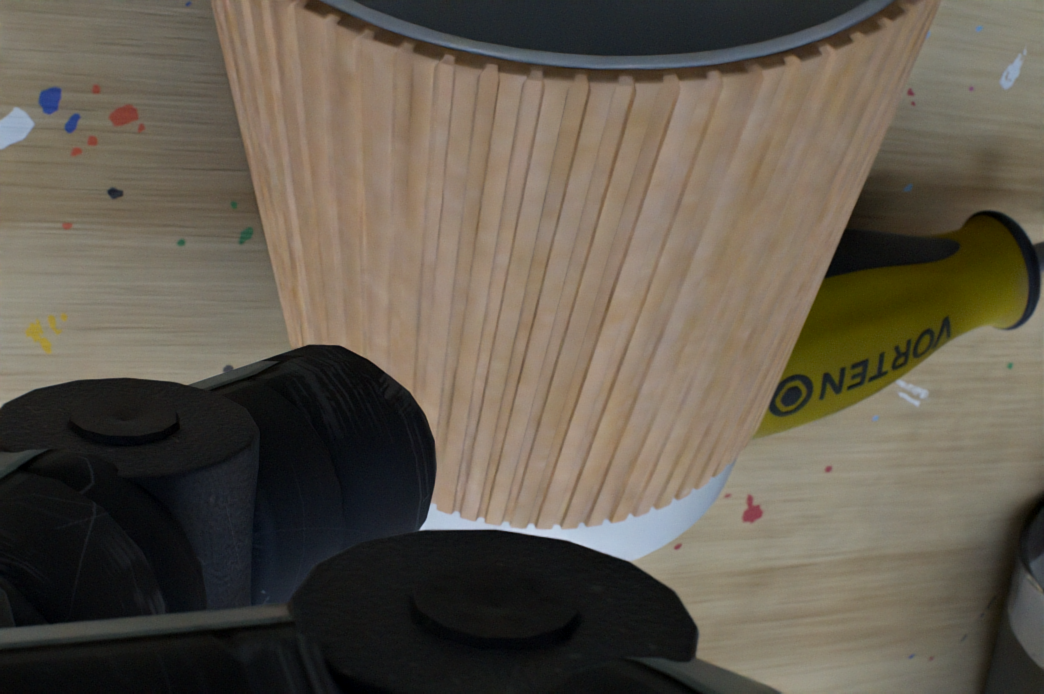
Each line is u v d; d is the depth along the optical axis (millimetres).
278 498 131
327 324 272
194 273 324
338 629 79
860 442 437
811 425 425
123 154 304
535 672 77
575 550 88
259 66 239
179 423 128
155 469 121
